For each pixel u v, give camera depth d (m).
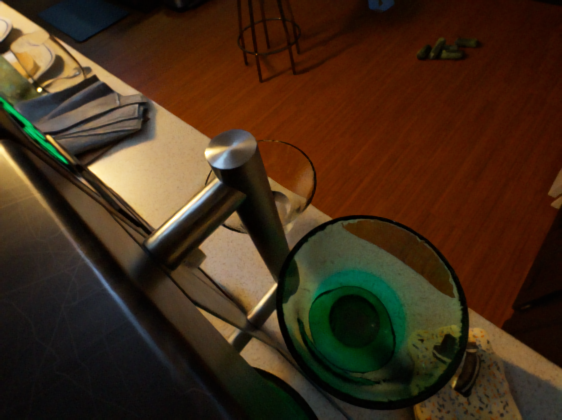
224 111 1.921
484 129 1.580
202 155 0.477
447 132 1.600
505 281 1.166
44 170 0.079
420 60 1.949
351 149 1.620
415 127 1.647
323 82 1.953
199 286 0.155
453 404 0.238
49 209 0.065
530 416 0.260
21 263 0.058
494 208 1.335
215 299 0.166
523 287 1.006
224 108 1.937
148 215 0.427
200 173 0.457
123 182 0.467
